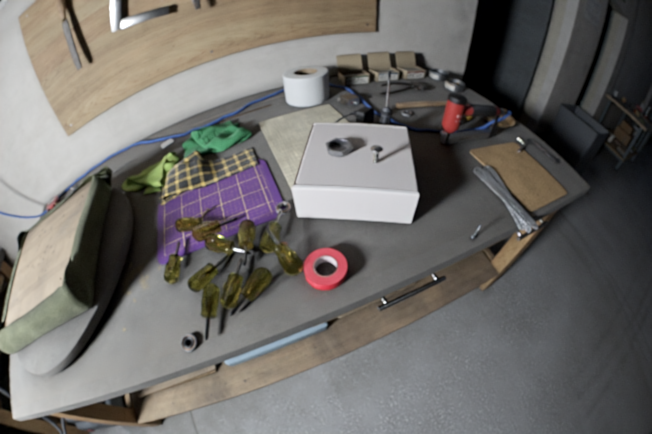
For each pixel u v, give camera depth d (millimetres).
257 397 1063
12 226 582
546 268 1348
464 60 1040
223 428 982
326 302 434
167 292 448
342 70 869
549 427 886
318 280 433
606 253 1392
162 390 879
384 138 529
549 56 1203
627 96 1750
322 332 1015
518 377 1047
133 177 610
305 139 669
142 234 527
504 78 1730
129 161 710
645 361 919
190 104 791
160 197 582
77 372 351
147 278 465
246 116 772
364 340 994
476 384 1055
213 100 825
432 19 796
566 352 1074
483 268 1136
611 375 946
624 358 977
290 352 976
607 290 1237
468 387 1051
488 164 612
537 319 1190
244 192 568
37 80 297
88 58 394
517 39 1330
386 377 1102
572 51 1029
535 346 1116
